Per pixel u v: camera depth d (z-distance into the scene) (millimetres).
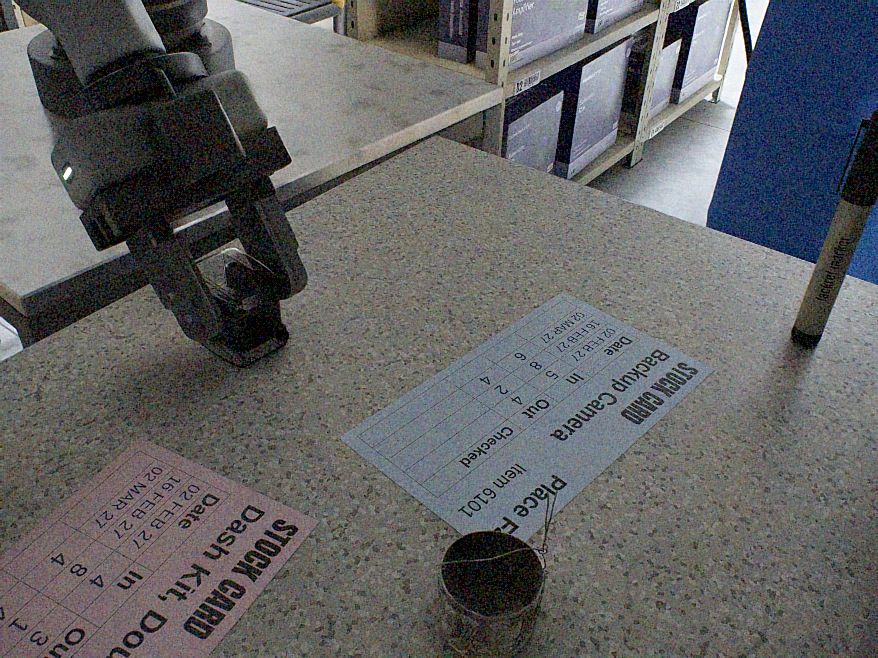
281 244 411
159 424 391
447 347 445
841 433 399
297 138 686
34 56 696
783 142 1477
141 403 402
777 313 480
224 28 772
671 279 506
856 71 1336
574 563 333
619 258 524
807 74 1400
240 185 405
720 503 361
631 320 470
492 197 585
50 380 414
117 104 371
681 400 416
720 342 456
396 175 609
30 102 731
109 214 362
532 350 444
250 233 424
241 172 396
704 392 421
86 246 540
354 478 367
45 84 696
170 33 694
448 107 750
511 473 371
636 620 313
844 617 317
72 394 406
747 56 1976
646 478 372
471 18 1917
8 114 708
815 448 391
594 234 547
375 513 351
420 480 366
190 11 699
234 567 326
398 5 2152
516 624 280
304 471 369
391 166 621
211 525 343
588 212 572
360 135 694
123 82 365
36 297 499
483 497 359
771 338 460
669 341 455
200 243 584
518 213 568
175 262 381
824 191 1451
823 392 424
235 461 373
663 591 324
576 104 2269
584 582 326
